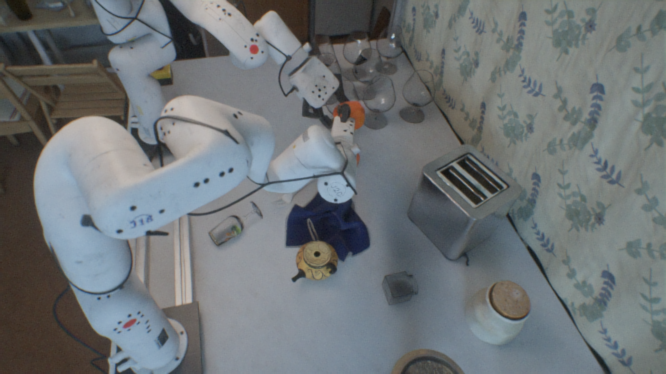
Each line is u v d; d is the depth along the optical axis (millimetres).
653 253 794
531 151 1094
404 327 997
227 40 859
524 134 1108
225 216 1178
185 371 870
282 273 1073
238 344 955
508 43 1103
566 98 947
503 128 1181
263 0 2961
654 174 764
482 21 1200
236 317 995
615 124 830
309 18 3207
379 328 993
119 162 460
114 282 599
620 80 801
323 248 1052
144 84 1127
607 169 871
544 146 1039
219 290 1036
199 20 864
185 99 529
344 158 769
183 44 2574
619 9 784
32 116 1979
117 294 650
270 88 1551
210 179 486
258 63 895
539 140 1057
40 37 2719
